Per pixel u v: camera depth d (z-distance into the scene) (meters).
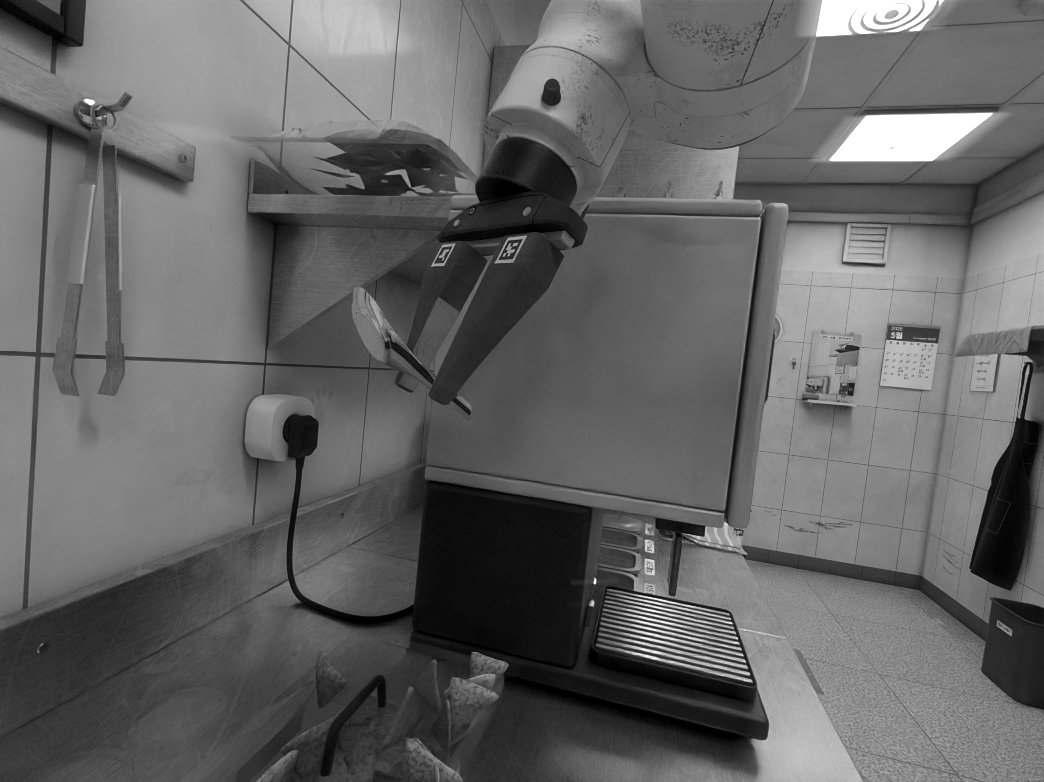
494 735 0.451
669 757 0.446
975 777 1.716
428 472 0.533
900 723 1.966
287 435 0.638
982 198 3.219
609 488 0.487
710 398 0.462
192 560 0.550
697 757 0.450
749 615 0.744
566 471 0.497
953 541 3.117
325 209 0.567
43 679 0.420
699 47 0.270
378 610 0.650
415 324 0.336
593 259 0.485
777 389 3.607
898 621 2.892
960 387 3.223
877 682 2.239
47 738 0.399
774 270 0.446
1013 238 2.891
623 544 1.062
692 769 0.435
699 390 0.464
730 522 0.462
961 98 2.394
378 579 0.738
